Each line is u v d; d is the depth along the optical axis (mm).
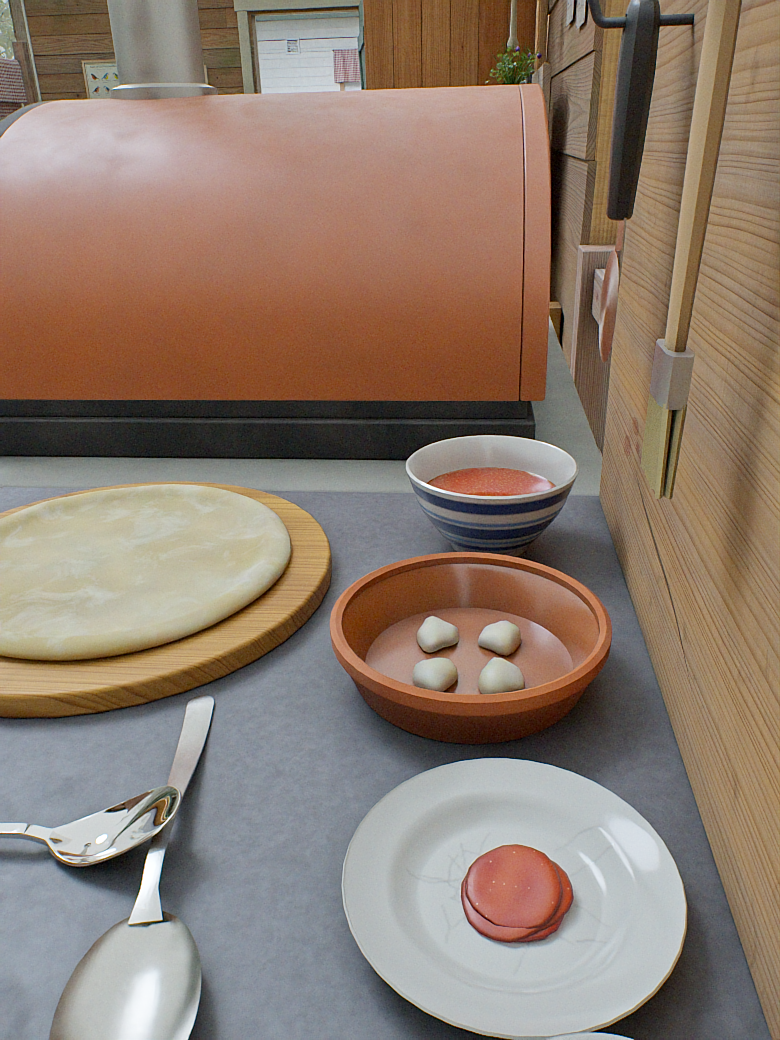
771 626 317
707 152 310
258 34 9205
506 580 575
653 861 366
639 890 354
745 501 350
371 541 698
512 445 711
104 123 1047
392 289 919
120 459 1005
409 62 2777
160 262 943
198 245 940
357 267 921
